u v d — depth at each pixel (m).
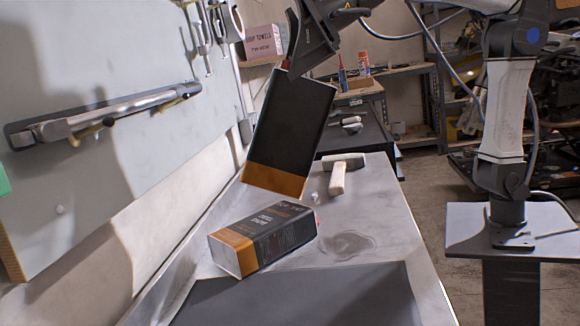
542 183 2.297
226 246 0.672
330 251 0.709
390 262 0.632
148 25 0.684
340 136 1.584
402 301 0.529
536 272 0.736
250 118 1.266
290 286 0.621
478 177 0.753
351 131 1.554
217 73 1.022
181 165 0.739
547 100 2.505
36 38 0.426
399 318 0.502
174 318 0.597
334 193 0.939
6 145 0.370
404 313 0.508
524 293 0.759
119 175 0.541
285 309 0.568
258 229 0.702
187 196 0.819
